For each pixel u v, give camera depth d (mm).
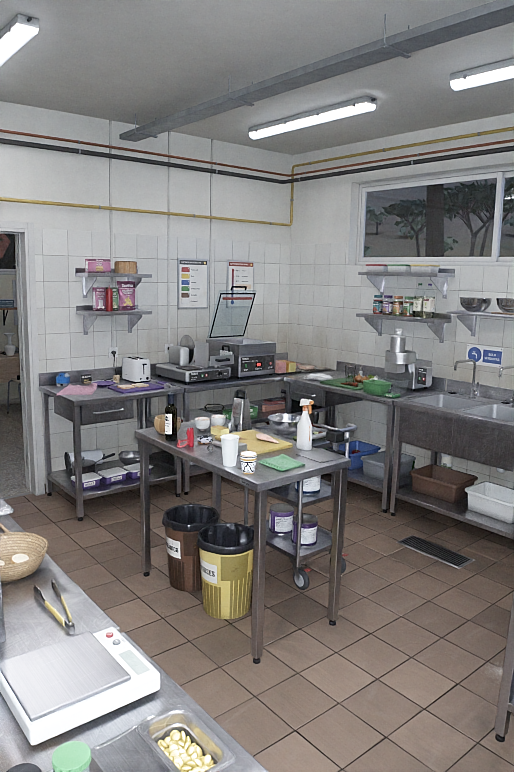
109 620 1501
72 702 1111
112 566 3638
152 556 3786
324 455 2962
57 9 2675
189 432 3110
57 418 4793
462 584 3500
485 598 3343
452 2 2522
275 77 3295
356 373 5531
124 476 4609
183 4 2625
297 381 5164
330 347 5807
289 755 2192
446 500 4307
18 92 3953
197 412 5190
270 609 3210
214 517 3369
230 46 3122
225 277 5644
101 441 5076
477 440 3893
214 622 3069
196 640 2908
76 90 3915
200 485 5109
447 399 4633
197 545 3088
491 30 2792
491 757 2181
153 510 4539
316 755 2194
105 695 1153
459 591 3420
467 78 3344
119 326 5023
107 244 4842
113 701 1161
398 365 4682
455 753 2203
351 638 2951
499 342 4445
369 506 4711
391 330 5219
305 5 2612
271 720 2374
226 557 3009
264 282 5957
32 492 4823
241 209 5646
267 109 4321
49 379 4664
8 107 4191
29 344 4547
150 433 3315
